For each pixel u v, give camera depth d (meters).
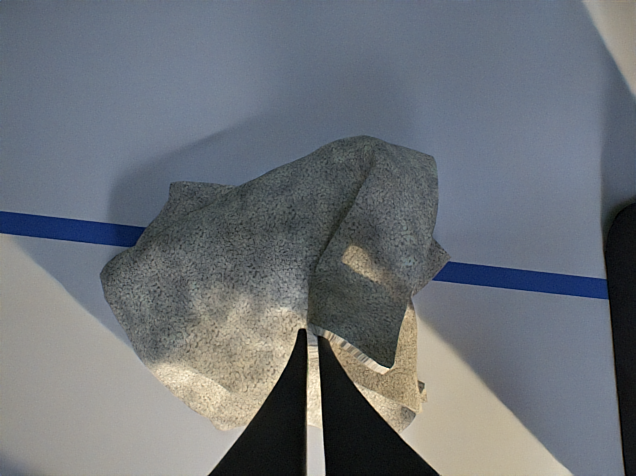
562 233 0.232
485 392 0.236
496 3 0.222
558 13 0.224
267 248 0.179
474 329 0.233
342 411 0.090
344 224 0.174
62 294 0.219
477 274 0.231
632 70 0.228
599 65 0.227
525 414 0.238
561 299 0.235
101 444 0.225
